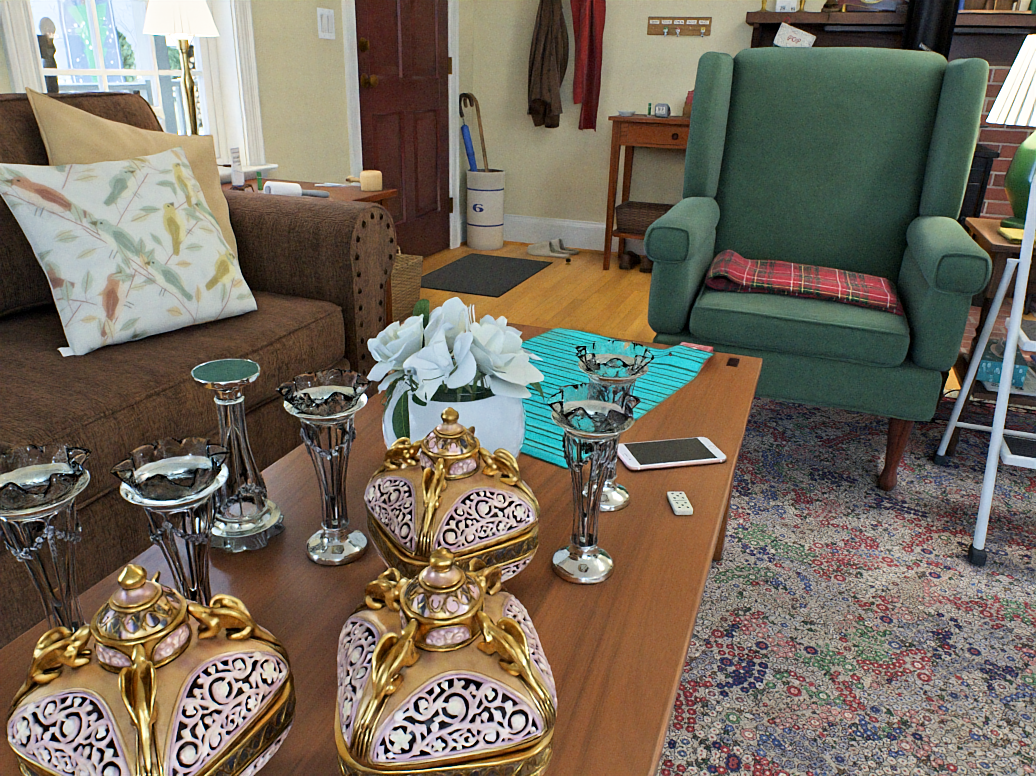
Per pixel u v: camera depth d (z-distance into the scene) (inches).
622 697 27.47
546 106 171.53
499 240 180.81
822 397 74.98
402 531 28.38
